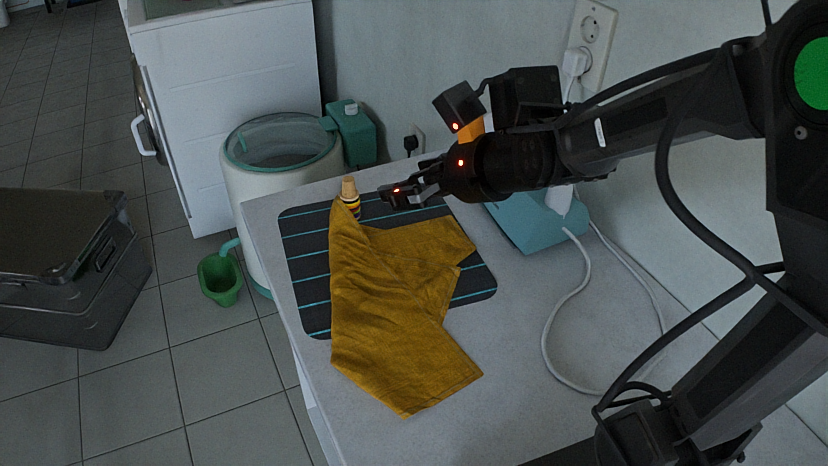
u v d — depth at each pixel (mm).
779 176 185
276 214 815
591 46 682
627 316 658
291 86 1739
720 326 623
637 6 601
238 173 1378
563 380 580
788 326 208
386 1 1257
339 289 671
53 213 1536
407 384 580
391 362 603
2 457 1264
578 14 685
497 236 777
